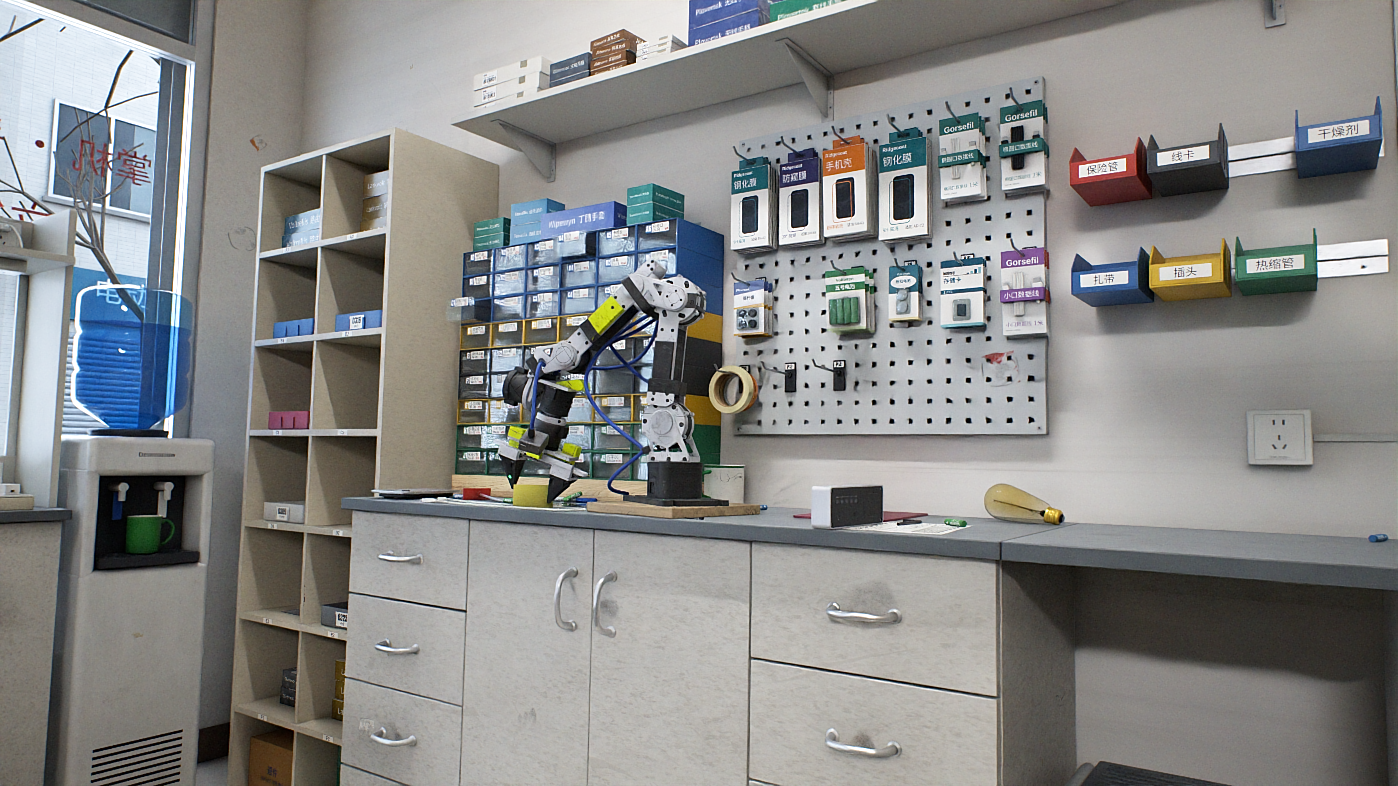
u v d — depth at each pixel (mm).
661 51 1909
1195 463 1484
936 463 1730
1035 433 1607
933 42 1757
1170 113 1542
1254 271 1307
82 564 2190
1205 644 1457
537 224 2164
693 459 1635
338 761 2279
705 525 1440
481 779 1712
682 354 1683
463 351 2250
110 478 2337
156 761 2311
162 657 2329
